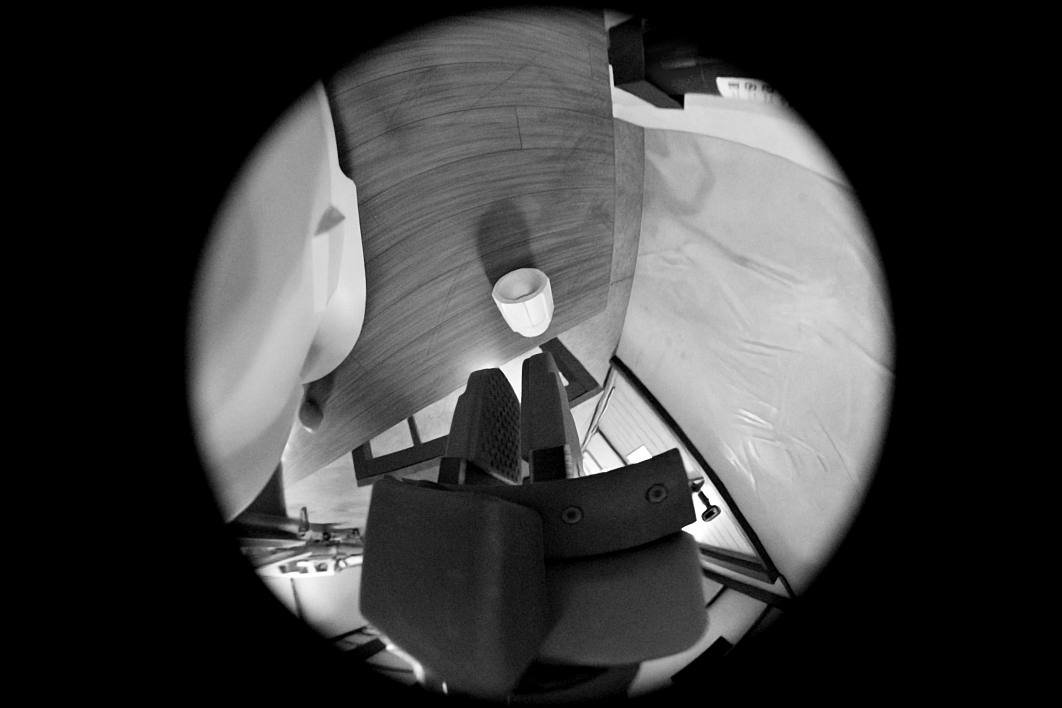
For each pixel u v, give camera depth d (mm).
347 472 1435
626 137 678
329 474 1233
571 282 216
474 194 104
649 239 1429
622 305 2130
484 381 83
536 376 75
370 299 111
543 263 180
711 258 979
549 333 256
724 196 570
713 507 317
